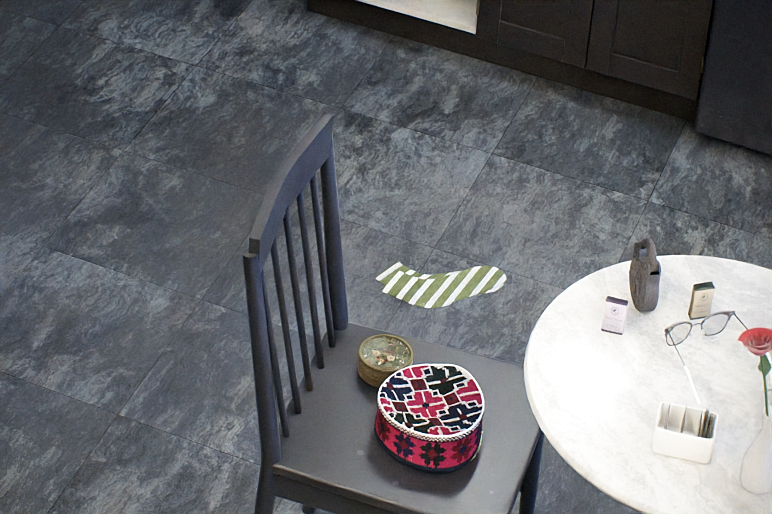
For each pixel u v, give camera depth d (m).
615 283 3.555
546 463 4.317
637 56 5.223
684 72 5.186
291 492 3.614
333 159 3.686
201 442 4.289
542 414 3.285
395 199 4.982
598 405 3.311
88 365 4.444
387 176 5.051
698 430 3.208
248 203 4.928
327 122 3.619
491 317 4.670
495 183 5.062
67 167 4.986
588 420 3.282
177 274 4.704
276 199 3.442
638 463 3.214
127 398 4.374
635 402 3.323
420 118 5.252
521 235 4.910
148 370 4.447
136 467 4.217
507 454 3.645
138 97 5.235
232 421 4.345
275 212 3.453
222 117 5.193
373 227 4.892
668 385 3.361
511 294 4.738
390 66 5.426
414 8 5.425
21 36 5.416
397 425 3.583
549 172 5.115
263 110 5.229
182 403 4.376
